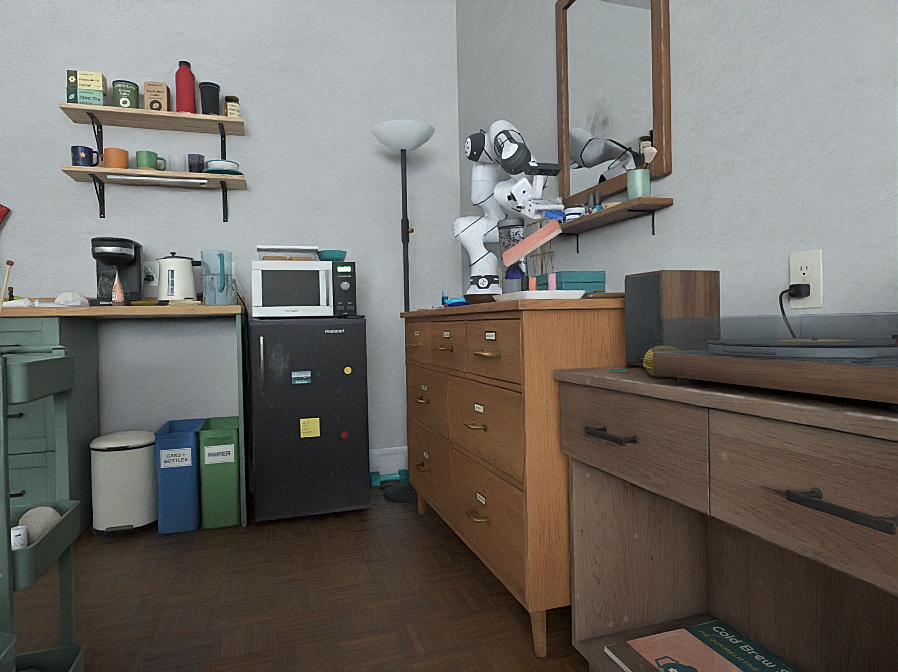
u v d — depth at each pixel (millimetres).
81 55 2543
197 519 2280
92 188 2560
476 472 1633
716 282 1219
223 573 1872
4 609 910
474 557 1955
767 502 752
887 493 606
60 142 2520
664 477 947
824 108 1088
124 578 1850
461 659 1364
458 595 1685
